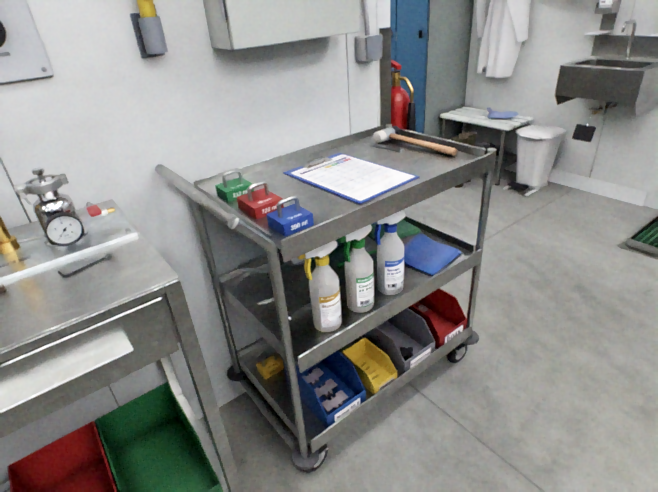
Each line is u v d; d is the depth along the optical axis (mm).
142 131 1098
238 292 1333
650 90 2317
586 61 2567
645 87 2259
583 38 2667
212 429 947
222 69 1164
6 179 961
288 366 1050
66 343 678
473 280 1485
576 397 1536
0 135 926
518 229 2590
